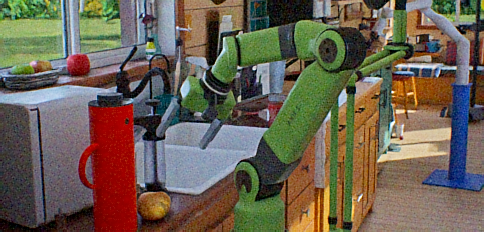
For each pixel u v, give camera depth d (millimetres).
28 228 1520
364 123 3870
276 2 3639
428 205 4544
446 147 6177
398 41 1577
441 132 6813
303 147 1215
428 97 8371
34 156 1457
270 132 1241
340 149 3263
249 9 3594
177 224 1573
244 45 1272
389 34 8549
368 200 4121
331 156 1455
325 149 2965
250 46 1259
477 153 5944
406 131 6874
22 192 1492
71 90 1645
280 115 1215
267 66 3568
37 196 1475
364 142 3687
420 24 8836
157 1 2860
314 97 1147
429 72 8254
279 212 1297
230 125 2597
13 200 1516
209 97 1336
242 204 1296
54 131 1499
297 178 2644
